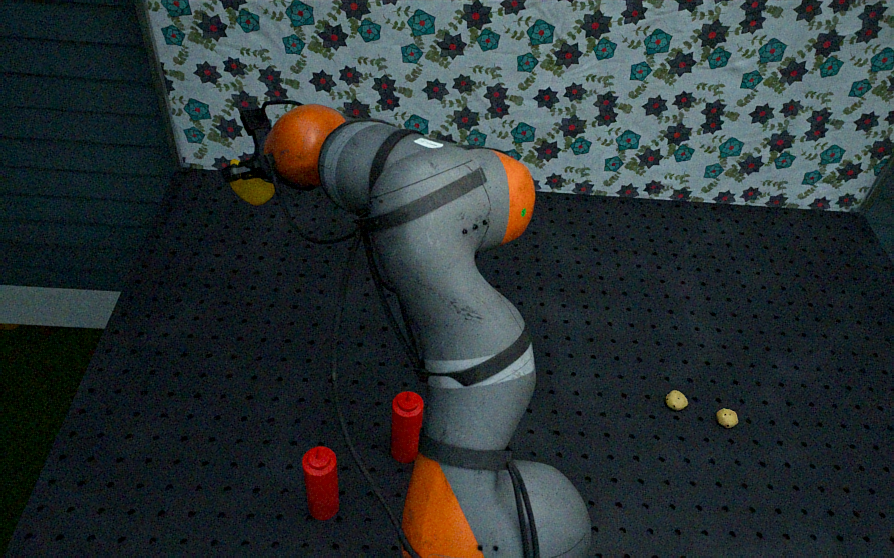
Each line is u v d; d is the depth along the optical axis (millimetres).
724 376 1595
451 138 1874
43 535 1227
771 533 1343
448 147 859
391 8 1626
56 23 1776
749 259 1874
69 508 1267
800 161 1928
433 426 872
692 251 1877
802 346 1677
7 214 2209
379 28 1659
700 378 1586
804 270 1863
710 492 1392
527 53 1704
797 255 1902
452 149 851
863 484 1433
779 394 1573
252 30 1662
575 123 1842
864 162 1931
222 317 1591
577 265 1804
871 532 1362
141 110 1948
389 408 1463
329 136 1019
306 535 1266
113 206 2194
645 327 1677
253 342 1551
